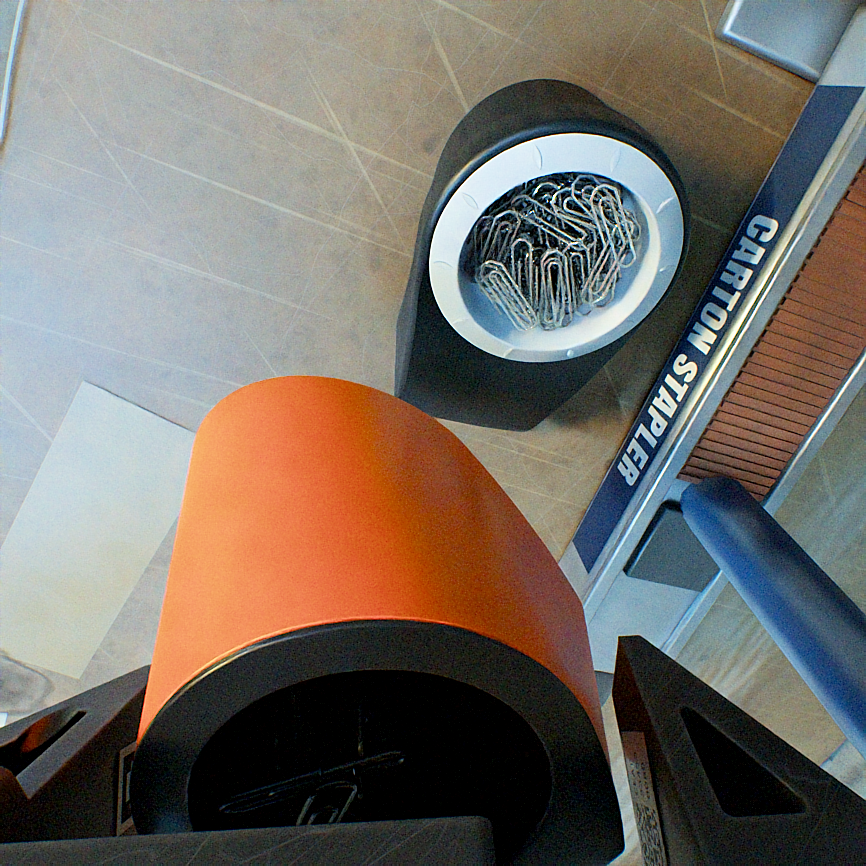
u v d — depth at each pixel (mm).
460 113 186
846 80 172
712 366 196
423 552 94
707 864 85
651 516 215
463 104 185
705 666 309
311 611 82
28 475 224
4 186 182
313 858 65
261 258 199
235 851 66
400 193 194
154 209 189
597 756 94
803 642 158
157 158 183
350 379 221
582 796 97
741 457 209
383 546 93
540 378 200
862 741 140
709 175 201
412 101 183
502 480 247
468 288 183
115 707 103
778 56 182
